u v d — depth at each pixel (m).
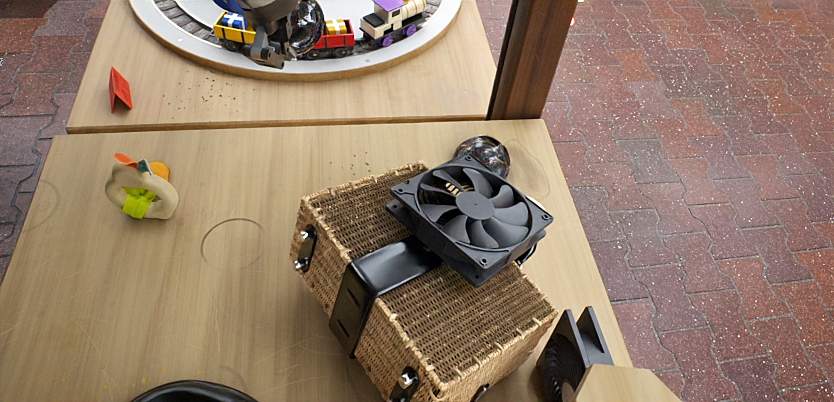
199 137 0.728
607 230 1.814
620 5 2.669
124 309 0.574
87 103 0.864
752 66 2.507
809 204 2.017
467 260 0.528
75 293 0.576
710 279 1.751
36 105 1.800
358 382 0.563
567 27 0.733
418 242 0.541
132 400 0.508
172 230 0.639
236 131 0.743
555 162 0.790
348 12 1.072
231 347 0.566
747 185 2.032
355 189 0.574
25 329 0.545
